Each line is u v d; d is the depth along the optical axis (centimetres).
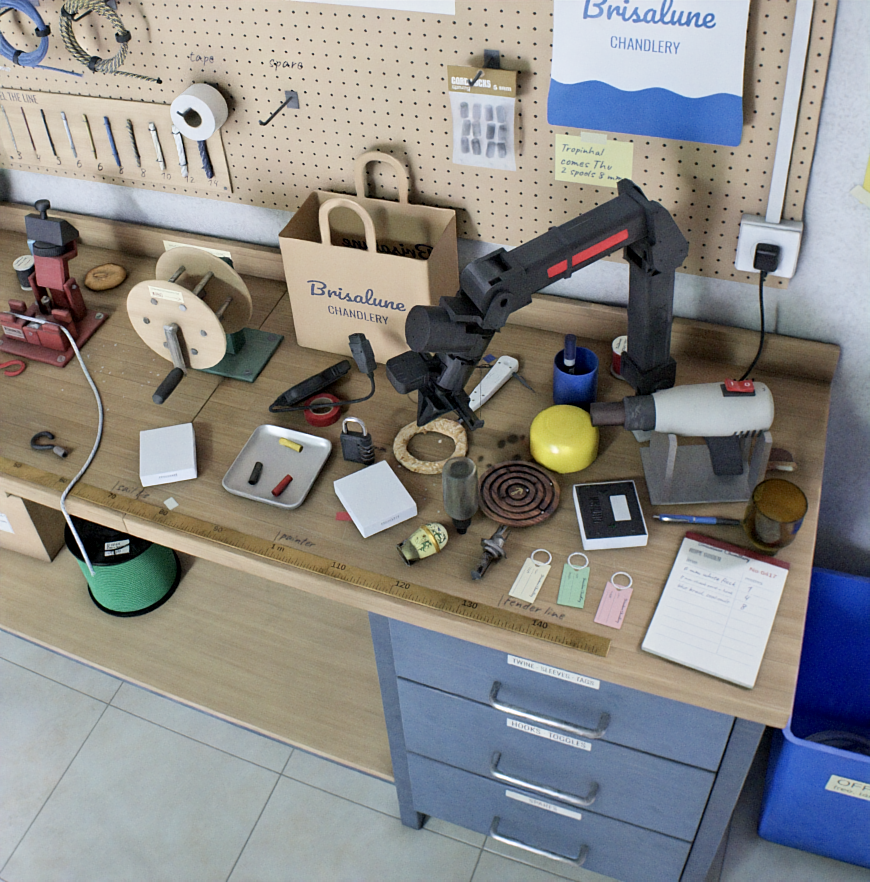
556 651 132.6
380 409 173.4
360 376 180.5
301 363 185.3
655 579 139.0
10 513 231.4
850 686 193.6
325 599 221.3
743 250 153.2
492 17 152.0
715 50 133.3
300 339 187.8
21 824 209.1
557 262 131.8
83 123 203.5
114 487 167.2
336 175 184.1
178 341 172.9
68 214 223.8
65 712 230.3
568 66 144.8
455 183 173.8
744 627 129.8
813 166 145.4
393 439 167.5
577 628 134.8
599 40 139.8
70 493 167.1
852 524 182.8
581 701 139.7
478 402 169.1
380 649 157.9
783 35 134.1
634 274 143.0
